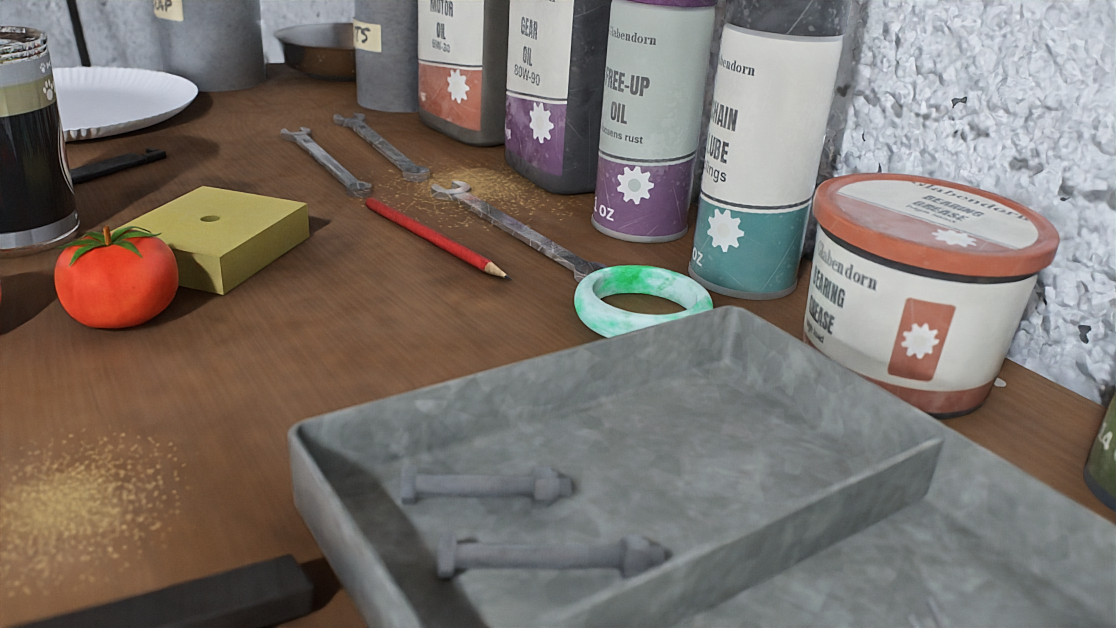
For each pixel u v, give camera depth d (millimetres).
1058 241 381
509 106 673
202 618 252
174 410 375
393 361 423
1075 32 424
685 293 490
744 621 285
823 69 455
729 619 285
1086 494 361
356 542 262
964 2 469
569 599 289
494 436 366
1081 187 438
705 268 517
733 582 290
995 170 474
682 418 389
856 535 326
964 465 332
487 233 574
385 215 583
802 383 394
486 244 558
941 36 483
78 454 344
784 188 480
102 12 2179
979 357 390
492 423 364
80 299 408
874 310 390
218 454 350
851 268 393
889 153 526
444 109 752
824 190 421
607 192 574
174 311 454
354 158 696
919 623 271
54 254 506
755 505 338
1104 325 441
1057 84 434
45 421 361
